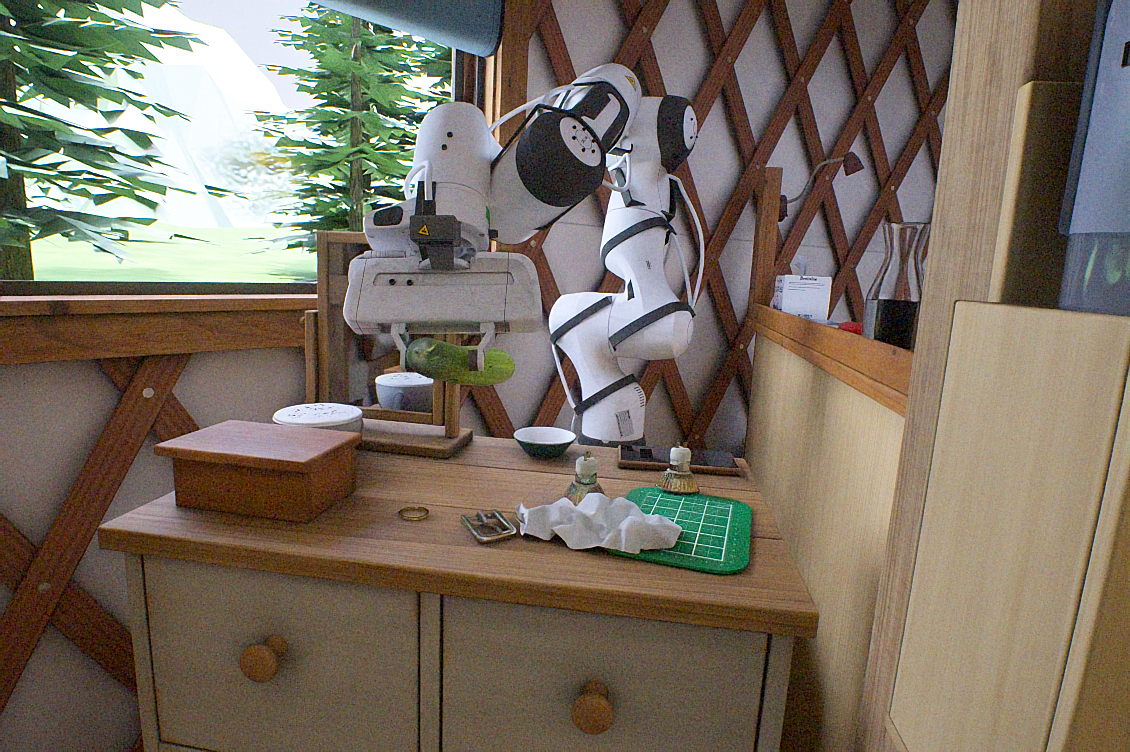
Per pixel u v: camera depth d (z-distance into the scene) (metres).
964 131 0.342
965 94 0.343
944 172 0.364
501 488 0.695
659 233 1.069
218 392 1.030
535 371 1.503
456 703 0.538
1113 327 0.185
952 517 0.275
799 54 1.837
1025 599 0.218
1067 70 0.280
